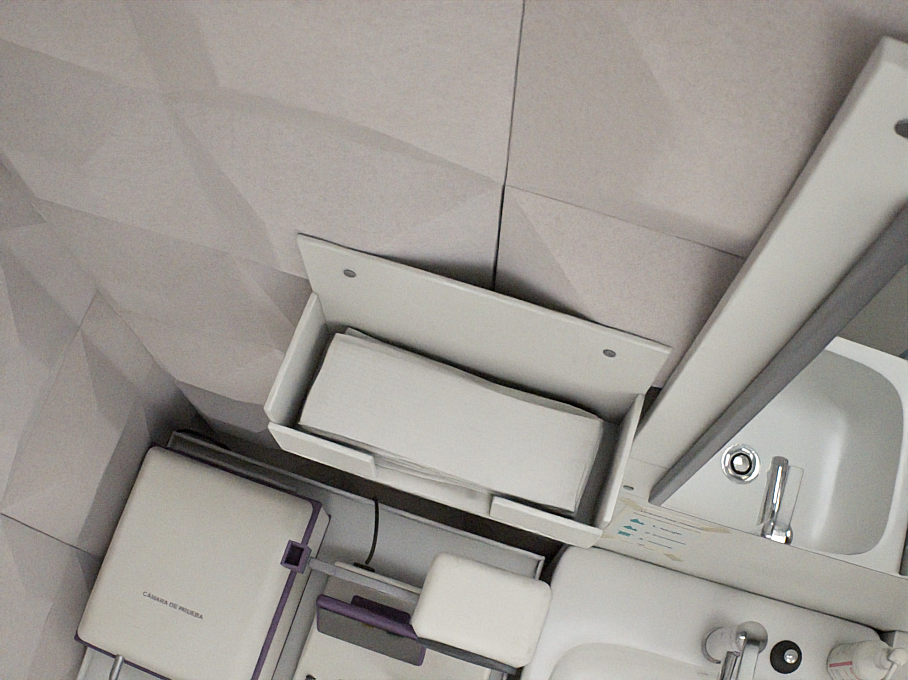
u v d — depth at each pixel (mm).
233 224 750
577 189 525
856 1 345
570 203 581
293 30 444
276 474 1344
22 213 880
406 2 419
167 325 1111
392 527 1319
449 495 778
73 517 1177
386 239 646
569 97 461
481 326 700
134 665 1135
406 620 1185
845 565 955
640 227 577
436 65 467
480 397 755
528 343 700
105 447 1177
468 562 861
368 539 1312
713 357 592
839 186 387
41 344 960
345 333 787
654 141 436
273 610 1151
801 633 1206
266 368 1136
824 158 374
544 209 590
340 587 1233
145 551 1152
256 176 640
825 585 1067
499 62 469
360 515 1324
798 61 372
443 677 1192
